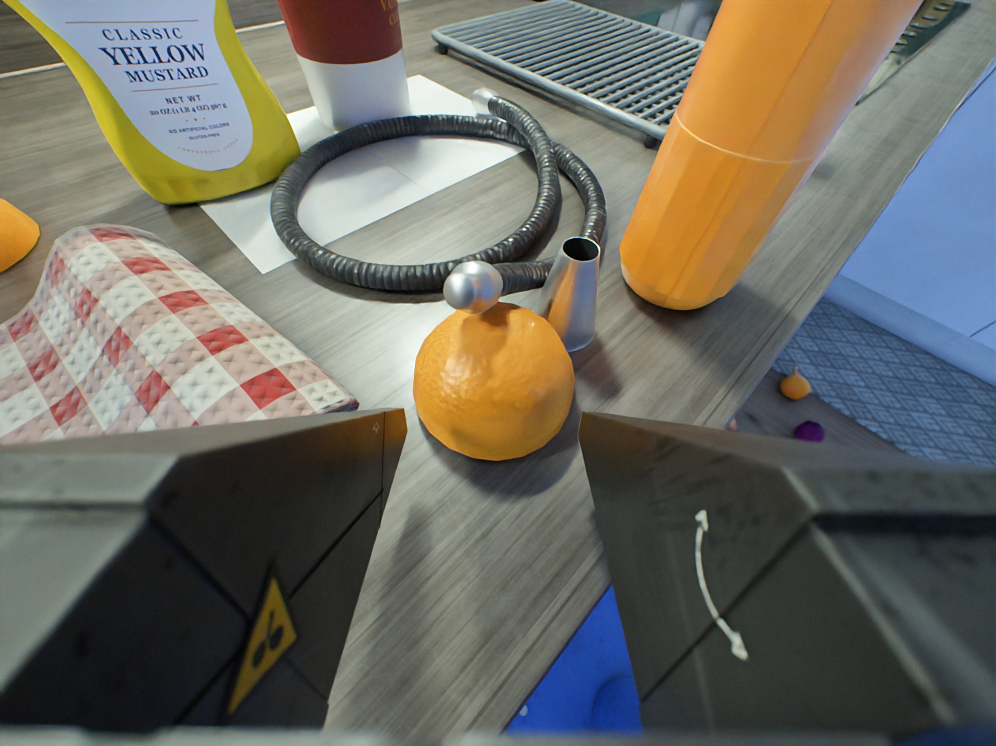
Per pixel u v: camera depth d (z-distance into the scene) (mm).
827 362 1346
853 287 1439
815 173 290
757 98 122
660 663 64
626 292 208
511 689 112
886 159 308
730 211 149
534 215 222
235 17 400
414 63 381
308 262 199
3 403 148
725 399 172
